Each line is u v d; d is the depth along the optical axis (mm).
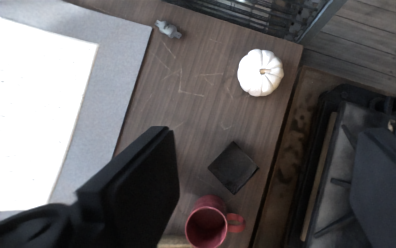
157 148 73
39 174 534
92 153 544
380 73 1560
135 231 60
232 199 559
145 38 574
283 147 818
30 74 551
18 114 543
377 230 68
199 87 578
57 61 557
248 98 582
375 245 70
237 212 557
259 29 854
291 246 718
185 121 569
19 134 539
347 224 635
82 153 543
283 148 817
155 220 72
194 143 565
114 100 557
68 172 538
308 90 841
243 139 573
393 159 61
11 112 543
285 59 597
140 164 62
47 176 534
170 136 83
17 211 528
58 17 567
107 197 51
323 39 1557
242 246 551
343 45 1562
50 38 561
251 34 597
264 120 580
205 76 581
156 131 79
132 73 565
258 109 581
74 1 578
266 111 582
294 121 828
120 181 54
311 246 625
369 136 75
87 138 546
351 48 1563
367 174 74
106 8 581
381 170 66
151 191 69
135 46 571
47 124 544
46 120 544
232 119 576
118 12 582
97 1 582
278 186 805
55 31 564
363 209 77
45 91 550
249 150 571
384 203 64
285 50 599
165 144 79
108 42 568
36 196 530
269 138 577
